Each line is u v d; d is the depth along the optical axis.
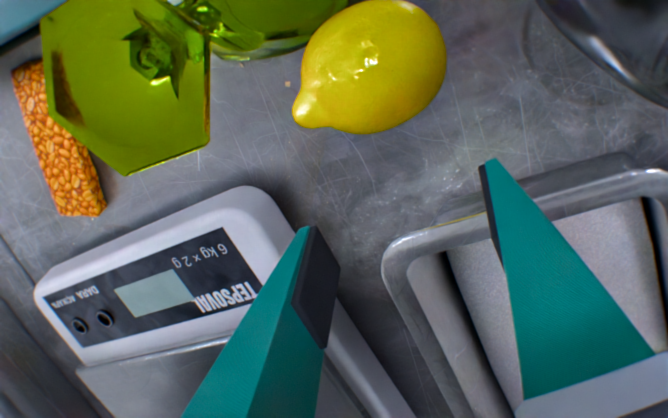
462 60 0.317
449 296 0.358
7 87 0.406
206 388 0.120
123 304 0.425
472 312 0.366
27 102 0.389
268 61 0.346
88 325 0.453
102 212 0.443
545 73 0.307
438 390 0.448
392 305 0.415
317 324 0.144
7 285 0.533
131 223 0.440
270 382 0.119
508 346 0.369
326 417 0.406
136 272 0.403
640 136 0.309
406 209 0.373
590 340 0.084
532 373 0.085
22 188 0.456
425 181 0.360
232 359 0.125
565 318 0.091
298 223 0.400
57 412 0.554
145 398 0.456
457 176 0.353
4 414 0.481
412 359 0.437
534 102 0.317
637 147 0.313
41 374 0.555
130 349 0.453
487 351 0.376
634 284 0.326
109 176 0.422
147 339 0.440
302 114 0.289
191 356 0.409
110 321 0.436
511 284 0.105
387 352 0.440
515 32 0.301
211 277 0.386
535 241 0.113
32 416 0.523
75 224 0.458
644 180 0.254
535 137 0.327
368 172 0.367
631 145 0.313
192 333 0.421
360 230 0.390
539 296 0.099
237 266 0.375
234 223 0.358
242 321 0.138
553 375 0.082
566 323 0.090
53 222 0.465
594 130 0.315
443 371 0.346
